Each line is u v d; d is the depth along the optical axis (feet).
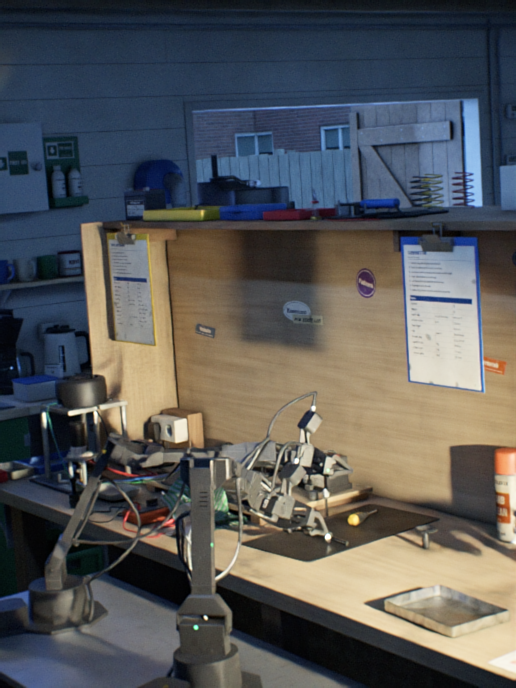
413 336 9.532
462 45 23.269
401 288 10.680
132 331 12.724
